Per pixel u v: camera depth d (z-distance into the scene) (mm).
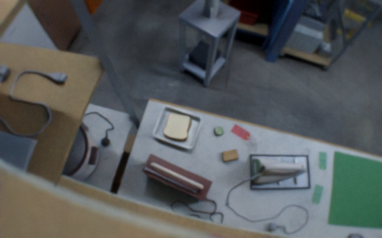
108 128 1051
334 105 2050
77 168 815
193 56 1931
